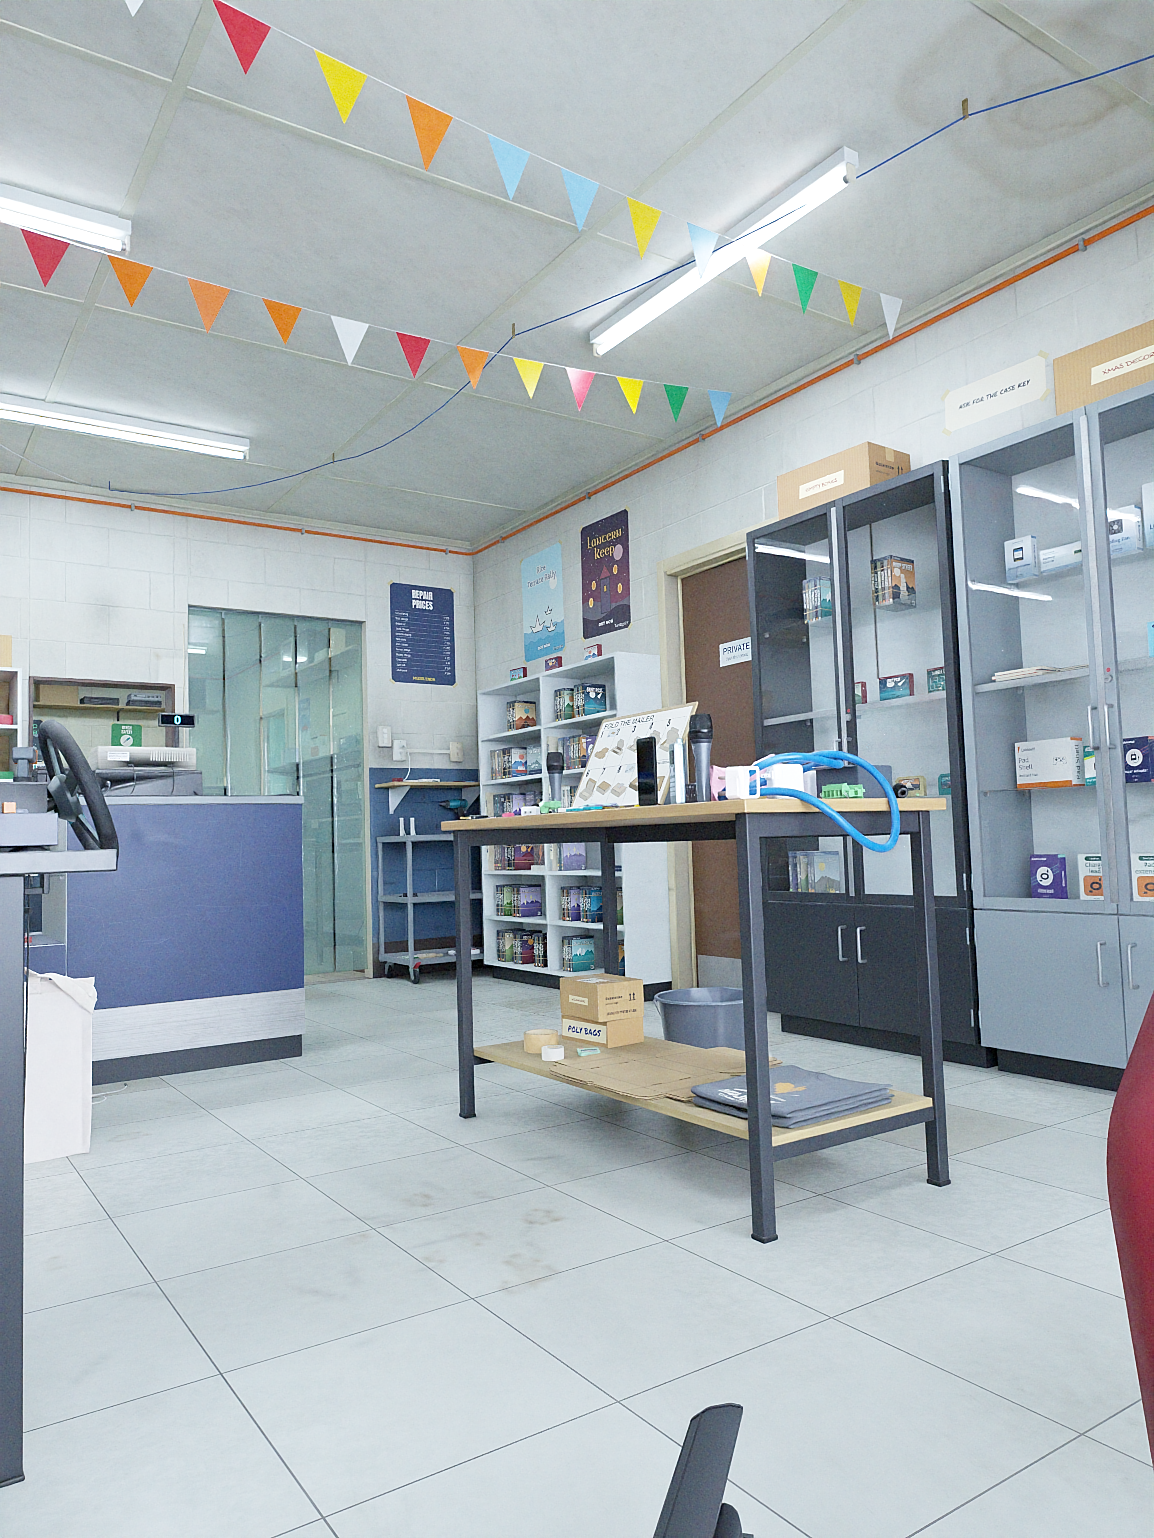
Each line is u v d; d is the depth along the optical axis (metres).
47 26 2.399
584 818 2.363
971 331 3.638
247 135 2.784
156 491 5.479
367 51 2.504
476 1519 1.157
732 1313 1.640
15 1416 1.257
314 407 4.503
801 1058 3.503
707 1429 0.849
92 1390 1.464
